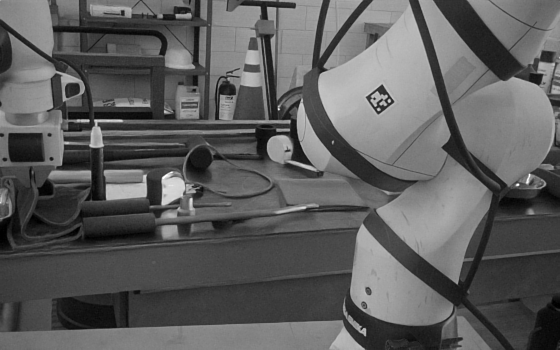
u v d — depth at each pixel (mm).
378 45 545
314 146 565
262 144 1547
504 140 574
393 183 592
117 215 1004
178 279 1031
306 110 561
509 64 481
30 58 844
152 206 1085
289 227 1089
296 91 4387
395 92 521
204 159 1357
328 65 5523
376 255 615
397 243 603
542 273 1424
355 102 539
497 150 576
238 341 818
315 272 1119
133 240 990
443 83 457
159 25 4927
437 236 597
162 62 2569
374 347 626
